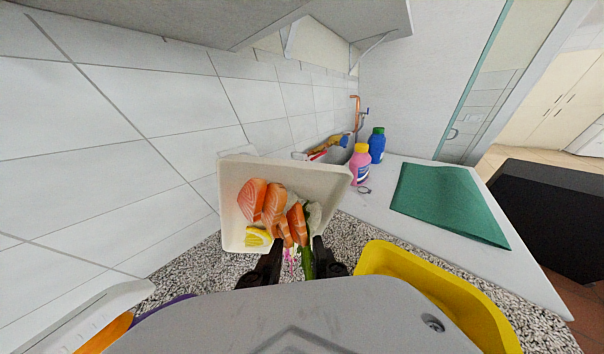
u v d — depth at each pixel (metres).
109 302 0.118
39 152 0.156
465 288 0.183
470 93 0.911
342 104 0.713
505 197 0.735
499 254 0.294
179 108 0.237
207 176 0.299
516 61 0.754
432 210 0.402
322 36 0.470
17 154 0.148
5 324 0.166
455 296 0.193
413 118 0.739
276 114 0.401
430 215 0.386
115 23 0.167
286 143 0.464
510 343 0.142
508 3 0.430
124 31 0.179
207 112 0.270
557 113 1.909
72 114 0.165
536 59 0.712
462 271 0.247
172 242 0.280
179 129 0.244
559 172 0.690
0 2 0.126
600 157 1.850
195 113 0.256
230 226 0.145
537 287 0.242
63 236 0.182
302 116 0.493
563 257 0.659
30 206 0.160
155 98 0.213
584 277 0.633
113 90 0.183
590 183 0.600
